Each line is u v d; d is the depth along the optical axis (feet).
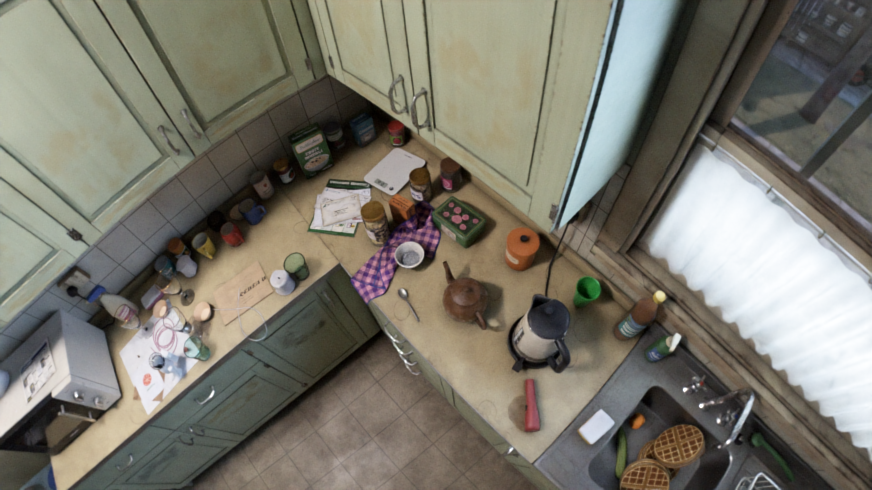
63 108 1.874
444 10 1.802
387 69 2.693
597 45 1.280
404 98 2.786
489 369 3.692
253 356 4.359
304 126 5.069
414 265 4.138
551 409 3.430
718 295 2.751
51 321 3.141
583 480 3.023
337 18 2.711
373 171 5.052
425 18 1.972
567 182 2.023
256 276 4.357
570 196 2.167
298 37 3.087
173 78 2.468
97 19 1.709
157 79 2.348
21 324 3.083
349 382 6.528
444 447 5.864
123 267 4.024
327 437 5.992
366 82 3.139
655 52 1.682
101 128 2.206
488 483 5.486
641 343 3.693
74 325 3.353
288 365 5.113
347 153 5.355
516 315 3.975
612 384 3.502
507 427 3.372
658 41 1.611
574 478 3.044
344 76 3.364
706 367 3.307
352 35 2.727
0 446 2.344
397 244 4.426
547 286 4.106
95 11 1.667
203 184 4.382
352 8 2.445
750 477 2.670
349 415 6.206
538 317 3.190
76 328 3.362
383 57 2.616
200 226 4.694
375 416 6.191
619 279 3.767
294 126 4.939
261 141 4.688
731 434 2.287
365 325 6.080
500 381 3.620
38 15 1.418
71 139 2.047
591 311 3.936
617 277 3.776
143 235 4.044
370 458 5.793
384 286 4.186
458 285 3.753
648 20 1.352
